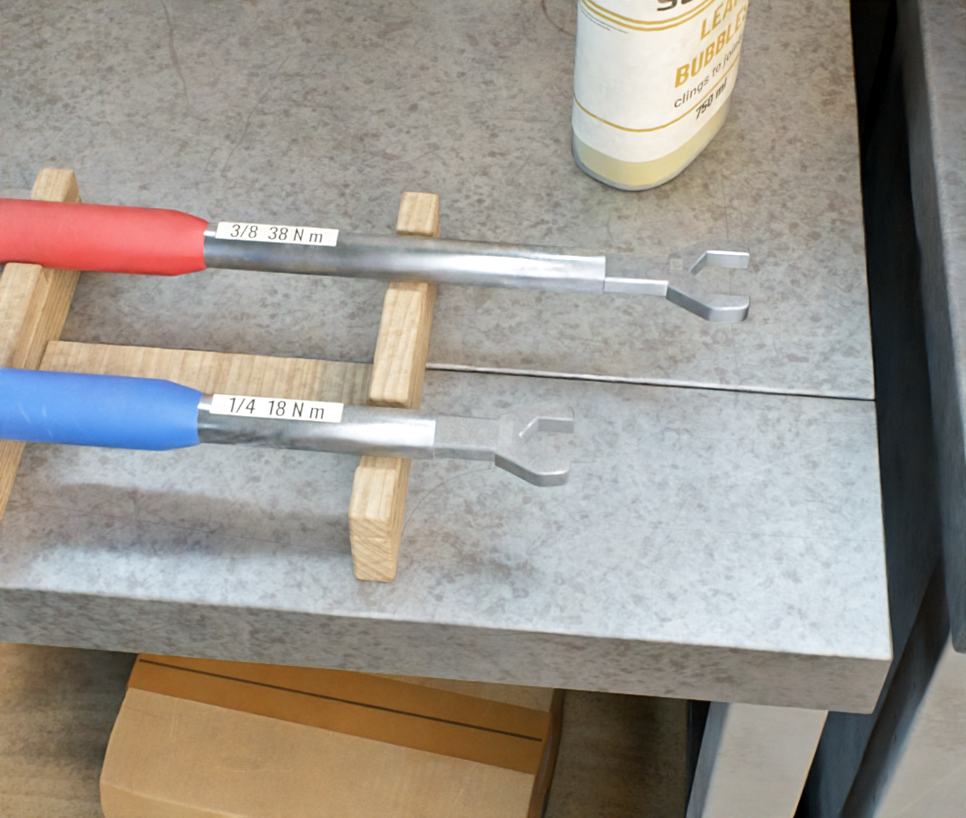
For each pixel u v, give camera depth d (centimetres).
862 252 76.9
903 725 75.4
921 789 78.1
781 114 82.6
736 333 74.0
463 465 69.8
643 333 74.1
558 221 78.3
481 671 67.9
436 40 86.1
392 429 64.4
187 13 87.5
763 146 81.2
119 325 74.6
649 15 70.9
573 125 78.7
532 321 74.5
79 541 67.6
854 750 114.1
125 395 64.8
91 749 136.1
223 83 84.2
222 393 70.2
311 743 117.6
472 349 73.6
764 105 83.0
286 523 68.1
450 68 84.8
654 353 73.4
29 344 70.1
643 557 67.0
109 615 67.3
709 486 69.1
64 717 137.8
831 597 65.8
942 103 75.6
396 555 66.3
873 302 119.3
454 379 72.6
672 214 78.5
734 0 74.8
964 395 65.5
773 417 71.2
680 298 69.3
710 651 65.0
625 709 138.0
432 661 67.7
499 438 64.5
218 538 67.7
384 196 79.3
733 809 81.6
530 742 117.4
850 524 67.9
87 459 70.1
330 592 66.1
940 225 71.3
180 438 65.0
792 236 77.6
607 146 77.4
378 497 63.5
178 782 115.9
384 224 78.2
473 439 64.5
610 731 136.8
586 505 68.5
